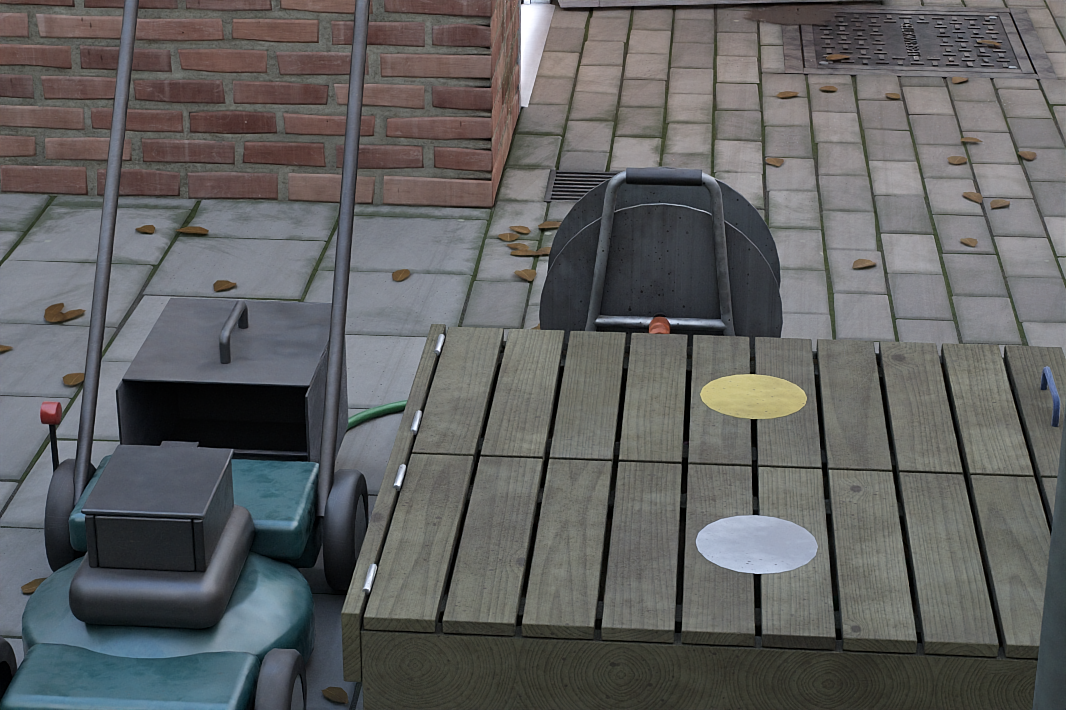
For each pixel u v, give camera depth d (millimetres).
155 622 2806
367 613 2606
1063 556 1240
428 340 3324
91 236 4464
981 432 3051
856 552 2742
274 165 4632
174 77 4571
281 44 4525
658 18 5956
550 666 2607
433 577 2684
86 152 4649
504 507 2848
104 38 4549
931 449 3003
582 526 2802
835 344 3324
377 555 2731
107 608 2799
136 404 3274
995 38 5787
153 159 4643
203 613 2794
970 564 2716
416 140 4585
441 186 4617
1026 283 4246
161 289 4205
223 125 4603
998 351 3302
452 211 4603
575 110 5222
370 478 3496
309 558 3117
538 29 5832
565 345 3368
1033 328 4049
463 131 4565
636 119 5160
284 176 4640
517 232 4486
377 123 4576
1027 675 2561
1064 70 5532
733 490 2893
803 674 2584
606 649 2591
